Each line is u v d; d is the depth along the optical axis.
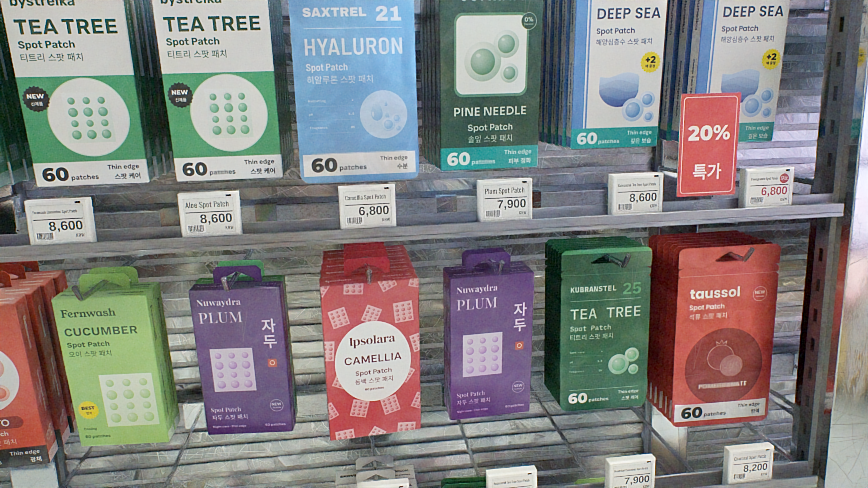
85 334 0.619
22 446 0.645
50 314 0.673
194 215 0.536
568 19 0.629
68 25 0.558
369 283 0.597
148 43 0.628
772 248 0.672
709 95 0.576
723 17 0.622
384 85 0.592
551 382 0.727
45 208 0.520
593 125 0.635
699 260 0.665
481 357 0.669
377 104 0.595
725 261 0.669
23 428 0.640
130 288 0.626
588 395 0.695
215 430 0.666
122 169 0.600
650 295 0.741
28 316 0.629
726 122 0.583
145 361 0.630
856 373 0.640
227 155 0.603
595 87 0.625
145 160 0.601
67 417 0.709
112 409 0.642
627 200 0.582
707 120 0.580
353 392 0.672
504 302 0.657
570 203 0.943
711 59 0.632
